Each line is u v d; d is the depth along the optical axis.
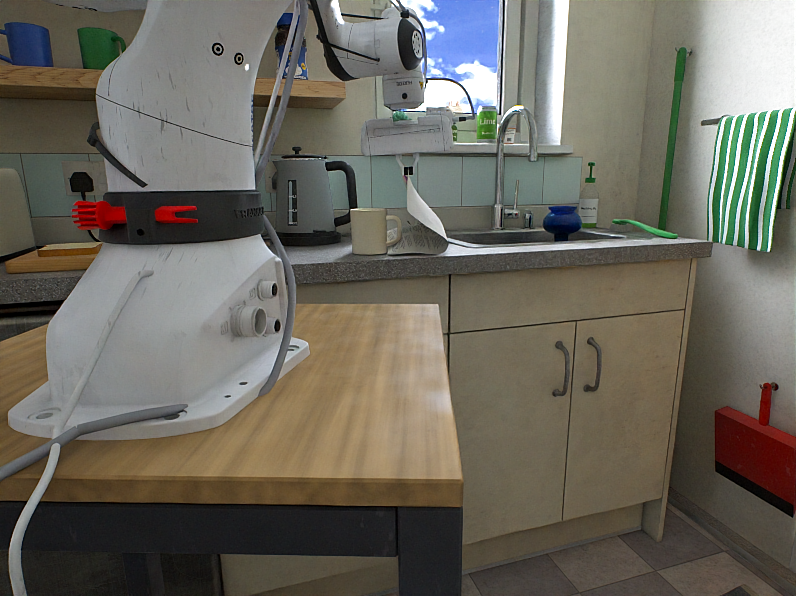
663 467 1.475
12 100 1.247
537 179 1.721
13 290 0.856
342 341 0.482
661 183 1.746
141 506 0.268
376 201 1.571
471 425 1.242
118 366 0.313
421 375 0.395
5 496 0.267
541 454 1.328
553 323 1.251
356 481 0.258
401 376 0.393
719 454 1.570
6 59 1.117
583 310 1.268
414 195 1.090
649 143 1.782
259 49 0.387
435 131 1.091
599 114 1.742
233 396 0.338
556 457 1.345
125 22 1.281
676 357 1.397
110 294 0.330
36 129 1.274
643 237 1.372
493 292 1.180
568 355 1.235
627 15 1.693
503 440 1.281
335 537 0.268
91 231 1.342
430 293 1.132
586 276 1.248
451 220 1.642
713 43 1.519
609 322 1.301
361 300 1.087
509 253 1.125
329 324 0.540
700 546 1.519
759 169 1.328
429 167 1.598
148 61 0.342
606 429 1.377
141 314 0.320
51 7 1.230
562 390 1.303
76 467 0.271
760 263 1.434
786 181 1.297
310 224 1.263
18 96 1.216
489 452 1.276
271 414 0.331
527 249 1.173
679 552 1.495
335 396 0.358
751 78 1.417
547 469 1.345
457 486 0.256
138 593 0.703
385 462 0.273
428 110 1.087
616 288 1.284
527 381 1.264
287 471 0.265
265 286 0.402
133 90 0.348
